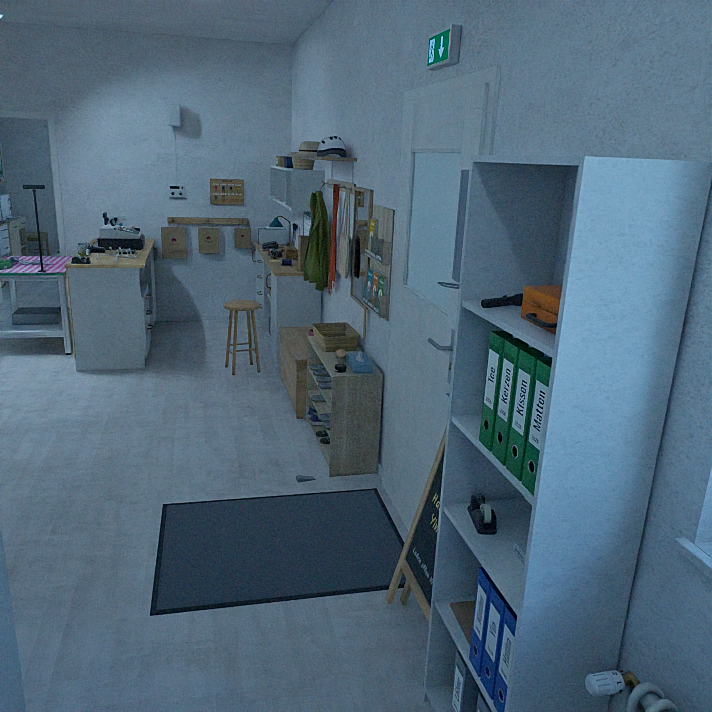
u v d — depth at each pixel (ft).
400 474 11.197
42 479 12.118
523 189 5.901
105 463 12.830
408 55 10.410
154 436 14.128
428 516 8.478
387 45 11.493
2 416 14.846
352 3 13.834
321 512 11.345
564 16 6.064
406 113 10.272
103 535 10.444
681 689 4.842
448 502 6.730
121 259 18.254
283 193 19.739
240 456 13.357
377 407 12.442
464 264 5.984
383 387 12.443
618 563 5.175
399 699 7.501
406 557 8.825
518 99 6.964
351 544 10.441
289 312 18.010
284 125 22.734
